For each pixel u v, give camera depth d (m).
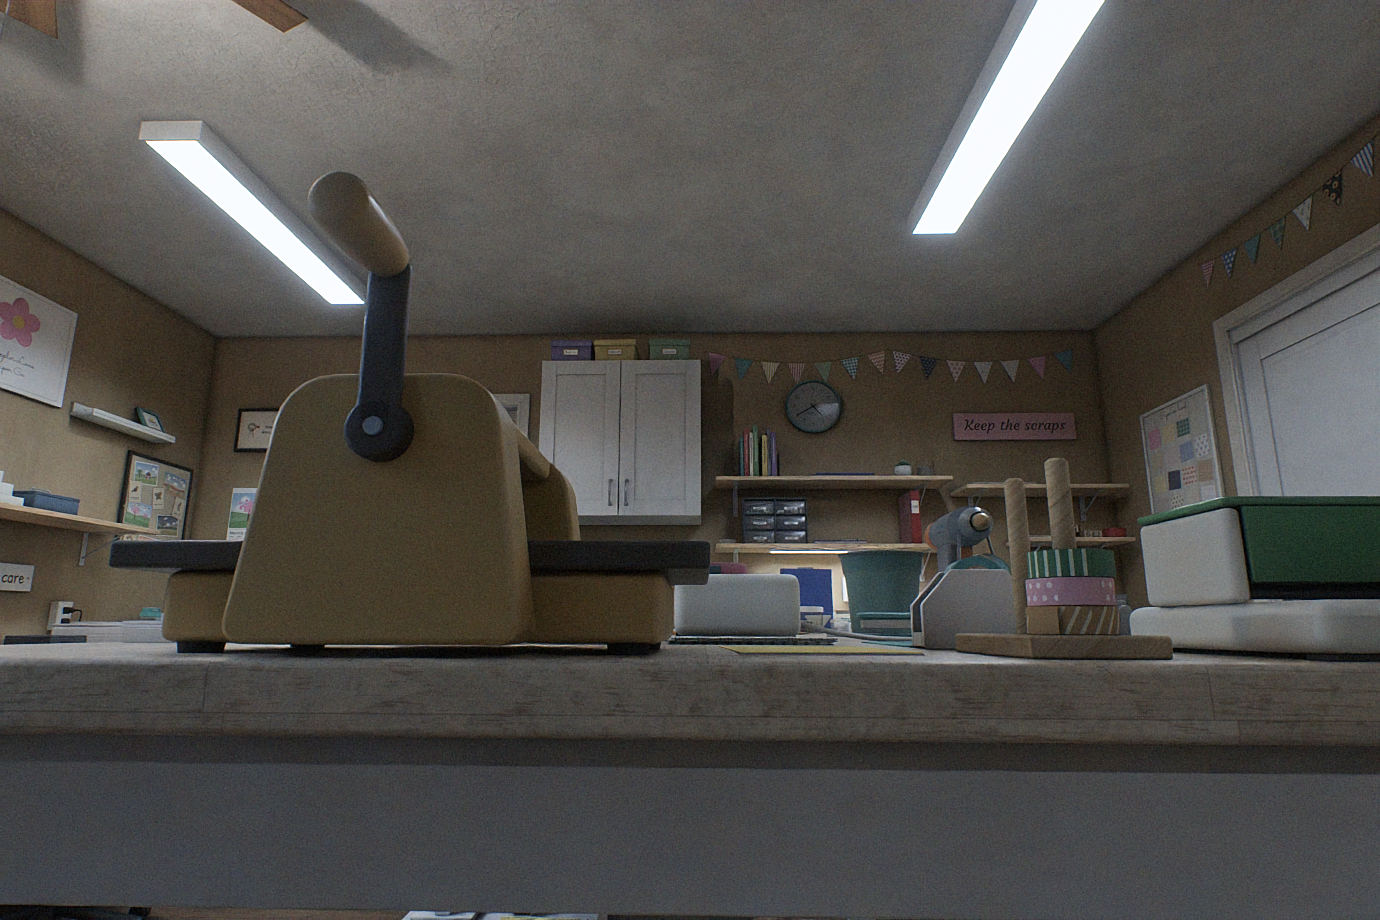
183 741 0.405
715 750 0.396
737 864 0.384
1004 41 1.968
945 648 0.555
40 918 2.126
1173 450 3.291
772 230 2.996
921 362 3.971
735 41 2.031
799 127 2.378
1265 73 2.139
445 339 4.086
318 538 0.381
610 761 0.396
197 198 2.788
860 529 3.807
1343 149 2.429
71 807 0.400
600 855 0.387
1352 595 0.445
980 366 3.957
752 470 3.668
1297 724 0.343
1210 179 2.644
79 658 0.369
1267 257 2.755
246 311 3.789
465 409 0.392
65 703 0.362
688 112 2.311
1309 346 2.599
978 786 0.388
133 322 3.519
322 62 2.113
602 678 0.357
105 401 3.352
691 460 3.580
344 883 0.388
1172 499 3.299
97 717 0.360
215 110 2.311
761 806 0.390
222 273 3.381
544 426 3.637
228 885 0.390
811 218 2.907
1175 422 3.277
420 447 0.389
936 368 3.965
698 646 0.620
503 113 2.319
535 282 3.457
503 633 0.368
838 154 2.513
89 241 3.104
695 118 2.338
